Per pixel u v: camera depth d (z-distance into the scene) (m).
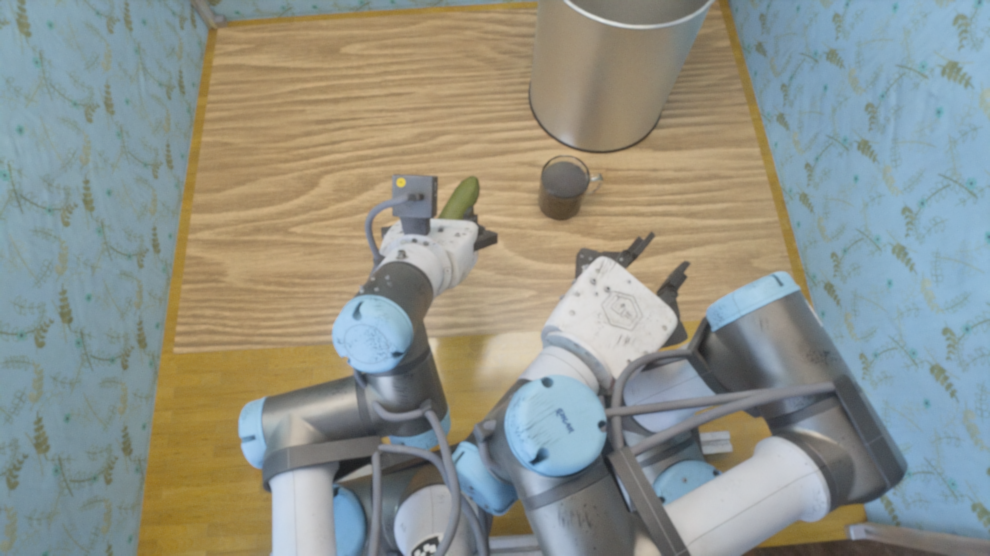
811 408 0.386
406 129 0.997
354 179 0.963
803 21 0.851
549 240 0.921
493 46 1.059
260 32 1.078
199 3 1.021
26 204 0.615
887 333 0.715
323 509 0.434
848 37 0.750
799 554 1.152
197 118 1.013
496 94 1.021
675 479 0.569
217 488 0.795
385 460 0.772
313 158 0.979
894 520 0.717
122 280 0.780
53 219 0.655
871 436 0.371
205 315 0.882
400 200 0.485
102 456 0.713
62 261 0.666
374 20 1.085
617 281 0.514
